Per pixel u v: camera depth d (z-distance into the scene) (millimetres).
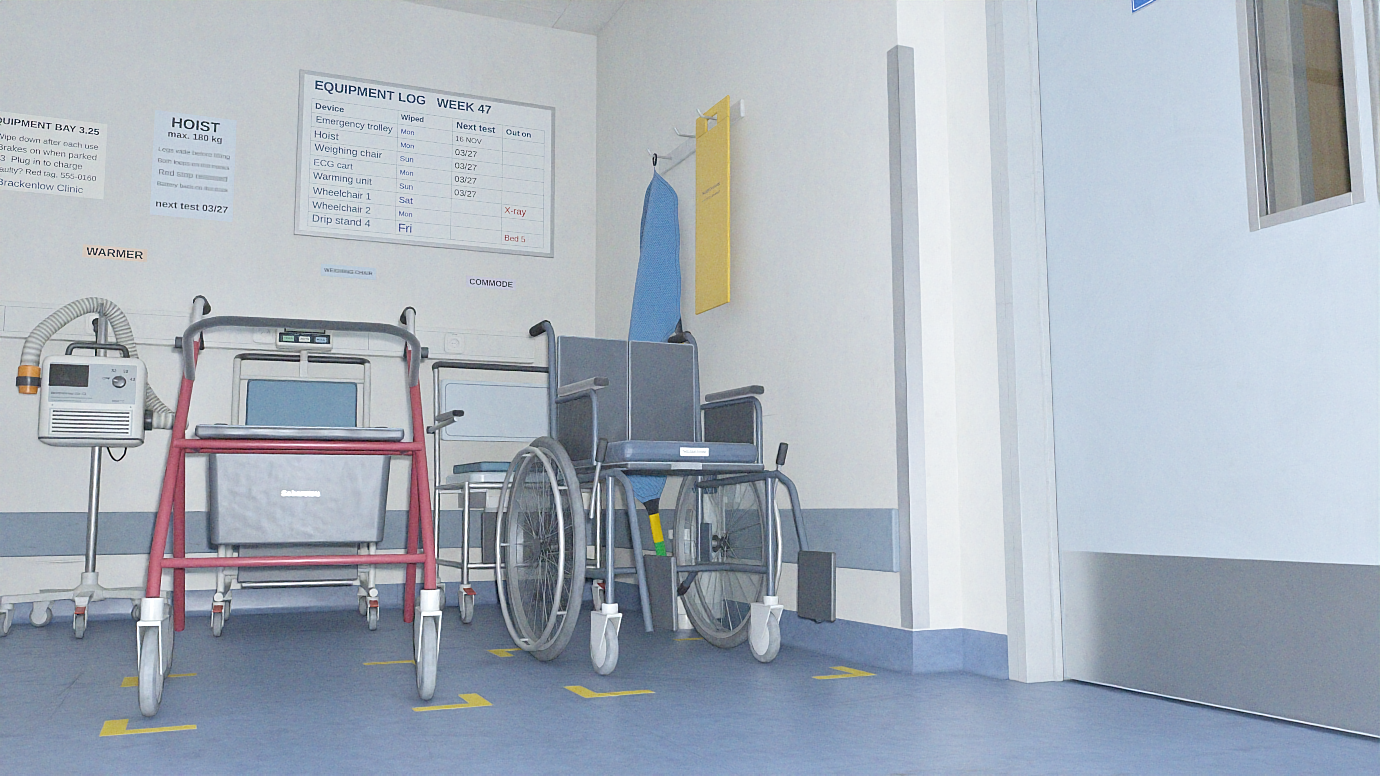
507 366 4680
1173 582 2283
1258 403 2118
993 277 2715
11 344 4058
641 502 4046
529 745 1892
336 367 4523
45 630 3752
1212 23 2251
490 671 2754
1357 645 1918
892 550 2761
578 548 2713
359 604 4184
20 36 4172
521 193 4908
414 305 4679
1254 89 2162
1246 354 2146
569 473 2795
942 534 2773
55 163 4174
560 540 2722
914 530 2738
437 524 4379
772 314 3446
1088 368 2528
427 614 2283
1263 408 2107
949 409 2822
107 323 3865
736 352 3668
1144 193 2397
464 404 4500
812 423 3193
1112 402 2457
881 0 2950
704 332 3909
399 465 4587
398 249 4676
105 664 2915
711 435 3202
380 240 4633
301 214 4511
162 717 2165
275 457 2400
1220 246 2212
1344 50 1982
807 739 1929
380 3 4751
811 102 3274
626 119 4736
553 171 4982
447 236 4751
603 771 1702
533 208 4924
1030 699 2316
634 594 4418
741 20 3735
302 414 4205
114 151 4265
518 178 4910
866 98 2999
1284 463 2062
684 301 4083
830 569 2594
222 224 4399
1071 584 2548
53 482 4068
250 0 4530
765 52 3562
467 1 4794
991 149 2719
